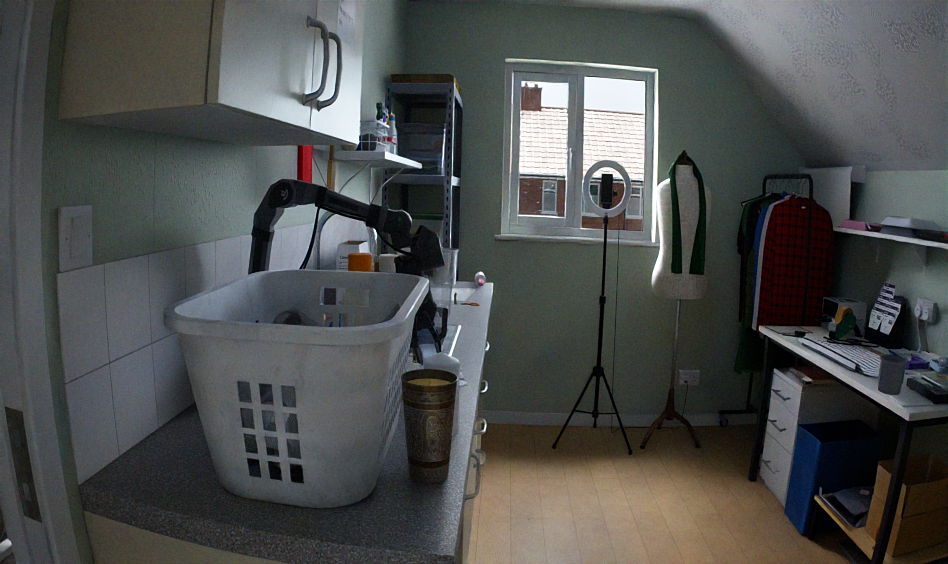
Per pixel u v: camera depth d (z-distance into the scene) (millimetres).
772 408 2945
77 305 802
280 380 799
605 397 3965
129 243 967
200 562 780
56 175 739
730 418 3926
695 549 2434
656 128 3817
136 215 987
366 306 1388
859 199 3054
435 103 3804
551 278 3906
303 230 1986
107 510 783
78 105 723
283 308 1280
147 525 780
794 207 3144
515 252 3901
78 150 792
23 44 614
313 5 1067
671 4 3443
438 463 959
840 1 2188
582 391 3626
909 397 1735
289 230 1847
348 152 2158
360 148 2325
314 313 1299
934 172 2278
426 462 953
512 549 2498
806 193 3616
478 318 2288
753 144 3758
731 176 3787
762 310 3210
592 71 3880
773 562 2250
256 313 1187
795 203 3144
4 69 612
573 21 3741
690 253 3491
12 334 647
